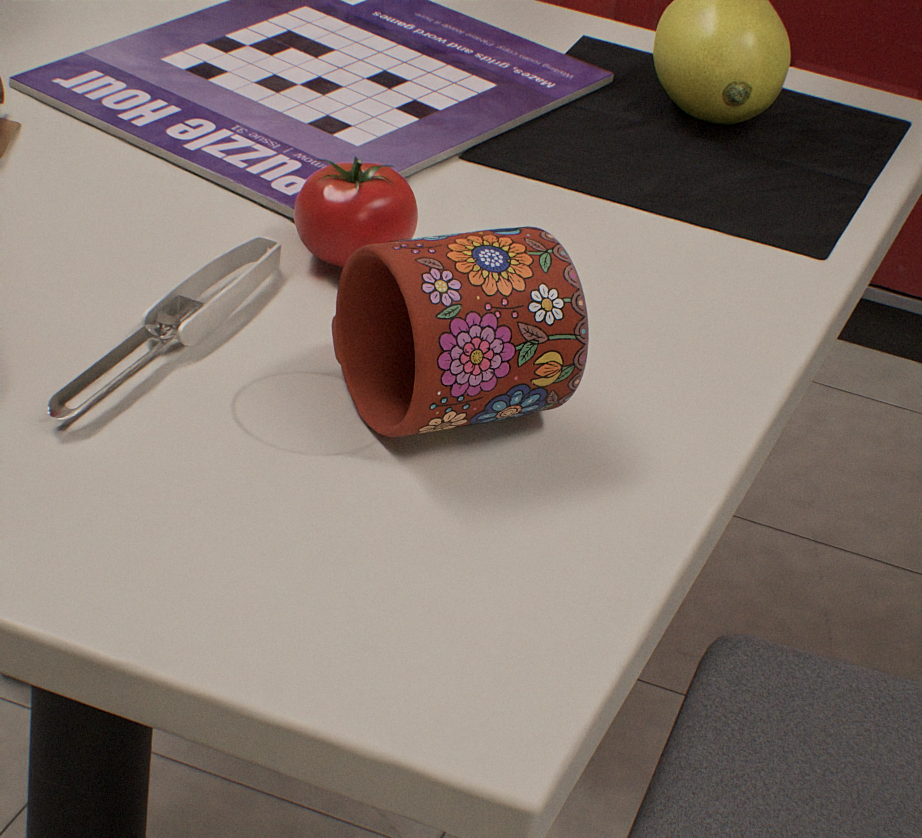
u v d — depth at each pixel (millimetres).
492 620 1007
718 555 2467
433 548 1045
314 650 977
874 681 1465
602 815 2113
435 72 1442
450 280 1076
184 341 1151
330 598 1007
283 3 1504
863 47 2694
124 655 960
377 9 1512
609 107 1443
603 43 1523
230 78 1404
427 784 925
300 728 938
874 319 2843
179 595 997
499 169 1358
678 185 1366
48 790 1458
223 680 954
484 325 1077
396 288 1134
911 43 2673
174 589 1000
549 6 1566
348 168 1235
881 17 2673
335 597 1008
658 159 1391
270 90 1396
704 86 1396
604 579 1041
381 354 1138
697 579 2427
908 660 2353
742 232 1327
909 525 2553
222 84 1396
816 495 2582
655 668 2297
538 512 1078
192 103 1370
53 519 1031
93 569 1005
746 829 1338
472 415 1098
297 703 947
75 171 1300
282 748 944
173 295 1173
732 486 1117
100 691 965
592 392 1169
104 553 1015
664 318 1238
